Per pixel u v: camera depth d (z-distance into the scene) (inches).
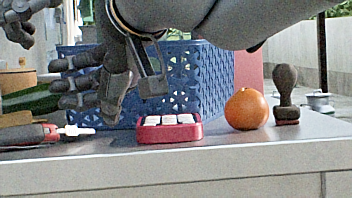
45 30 164.62
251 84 54.20
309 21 543.08
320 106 273.25
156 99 42.57
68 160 34.26
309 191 37.52
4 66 85.22
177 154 35.17
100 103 34.28
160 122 38.42
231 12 25.97
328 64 504.76
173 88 42.36
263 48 681.26
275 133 38.76
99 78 34.48
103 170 34.59
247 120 39.93
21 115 42.12
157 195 36.11
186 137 36.86
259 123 40.21
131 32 29.00
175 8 26.91
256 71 54.43
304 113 47.52
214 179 35.62
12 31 34.18
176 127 36.75
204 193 36.53
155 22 27.91
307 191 37.50
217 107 47.06
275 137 37.30
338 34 479.58
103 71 31.42
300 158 36.29
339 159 36.66
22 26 35.95
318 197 37.63
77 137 39.08
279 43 637.44
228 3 26.07
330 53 498.80
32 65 129.42
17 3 33.01
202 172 35.46
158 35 29.77
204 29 27.66
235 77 53.23
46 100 51.92
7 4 33.60
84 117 43.36
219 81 47.22
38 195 35.07
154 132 36.65
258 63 54.52
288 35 605.57
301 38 567.46
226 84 49.16
